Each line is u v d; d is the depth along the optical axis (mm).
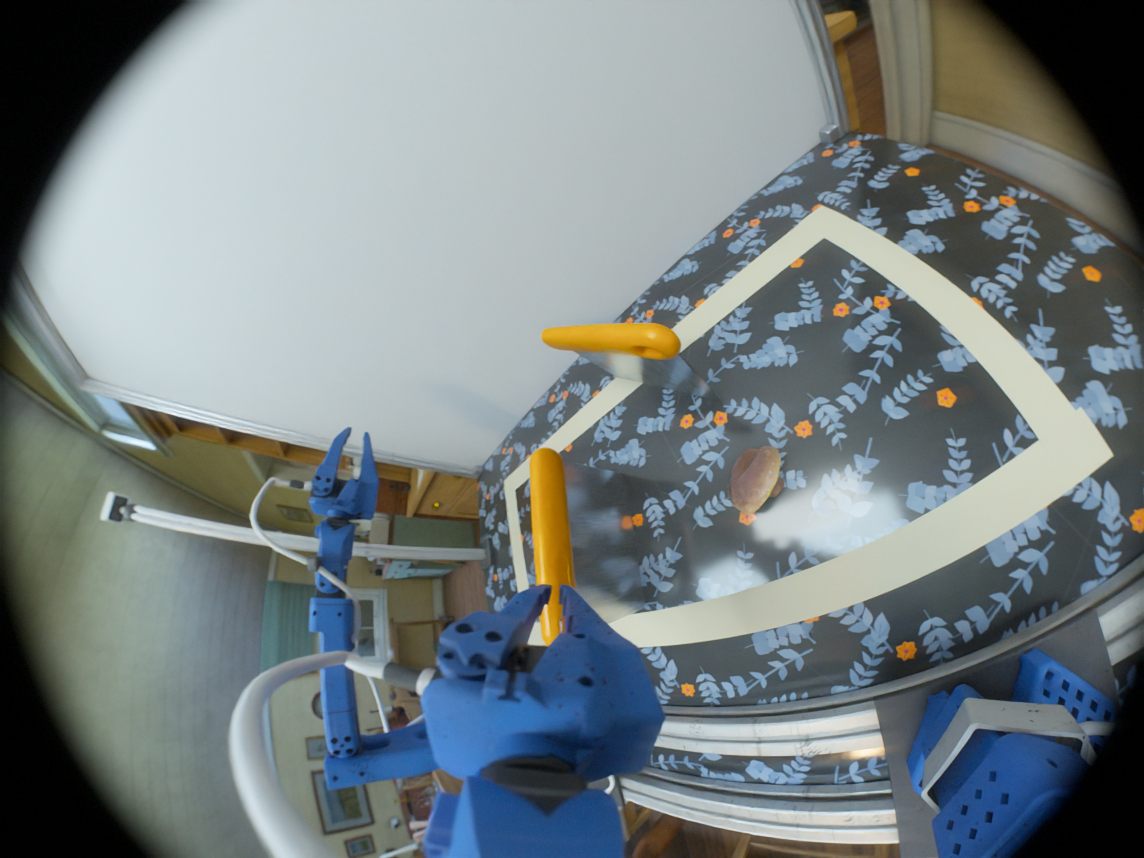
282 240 137
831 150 134
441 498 1148
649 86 118
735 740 117
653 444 276
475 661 56
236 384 226
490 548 497
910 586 88
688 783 129
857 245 133
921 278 95
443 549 446
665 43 82
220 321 153
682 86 116
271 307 182
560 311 335
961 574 65
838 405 149
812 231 165
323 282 195
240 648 1075
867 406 132
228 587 1195
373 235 182
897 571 98
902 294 109
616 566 232
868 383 132
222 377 204
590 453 347
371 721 1687
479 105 116
